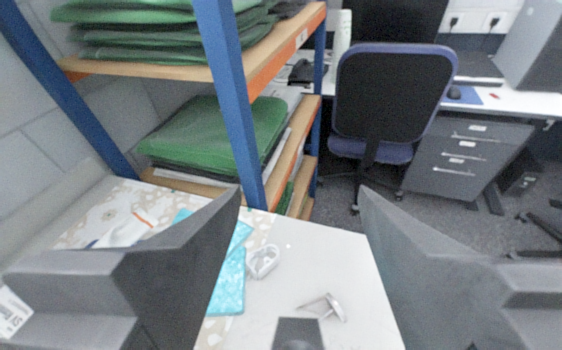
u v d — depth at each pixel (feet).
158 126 2.498
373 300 1.167
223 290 1.231
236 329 1.114
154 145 2.007
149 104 2.337
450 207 5.021
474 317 0.174
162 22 1.147
